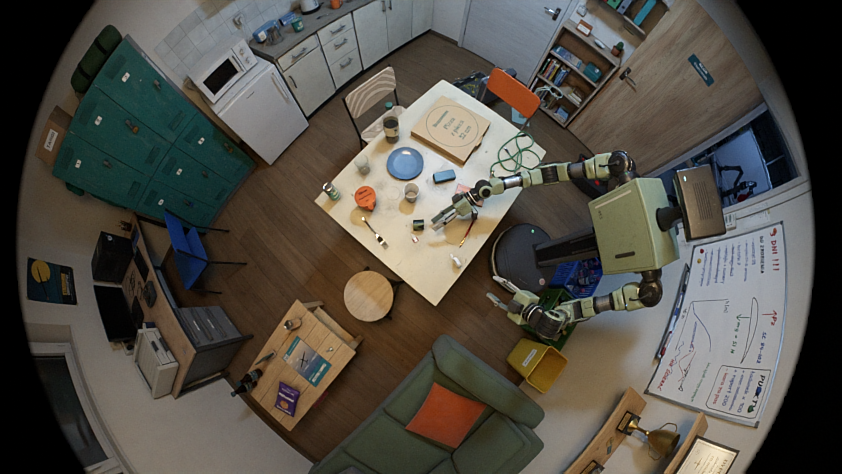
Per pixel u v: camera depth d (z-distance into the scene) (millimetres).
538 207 1937
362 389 1651
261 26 1110
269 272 1793
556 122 2109
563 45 1453
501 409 1104
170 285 1717
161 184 1065
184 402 951
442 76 2177
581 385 1065
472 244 1114
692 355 472
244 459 978
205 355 1192
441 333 1745
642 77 1004
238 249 1819
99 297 603
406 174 1163
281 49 1169
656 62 795
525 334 1748
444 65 2213
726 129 542
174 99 803
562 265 1797
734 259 405
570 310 716
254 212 1881
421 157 1170
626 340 968
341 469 1138
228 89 1169
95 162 426
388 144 1198
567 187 1983
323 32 1336
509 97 1374
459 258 1101
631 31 836
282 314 1737
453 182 1166
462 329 1752
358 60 1891
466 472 933
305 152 1988
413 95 2117
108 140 468
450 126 1177
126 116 525
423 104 1251
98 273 689
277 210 1887
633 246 560
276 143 1798
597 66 1317
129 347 742
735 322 295
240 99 1185
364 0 1289
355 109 1302
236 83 1177
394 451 1178
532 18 1420
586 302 727
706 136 770
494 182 928
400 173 1164
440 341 1445
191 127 1065
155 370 763
